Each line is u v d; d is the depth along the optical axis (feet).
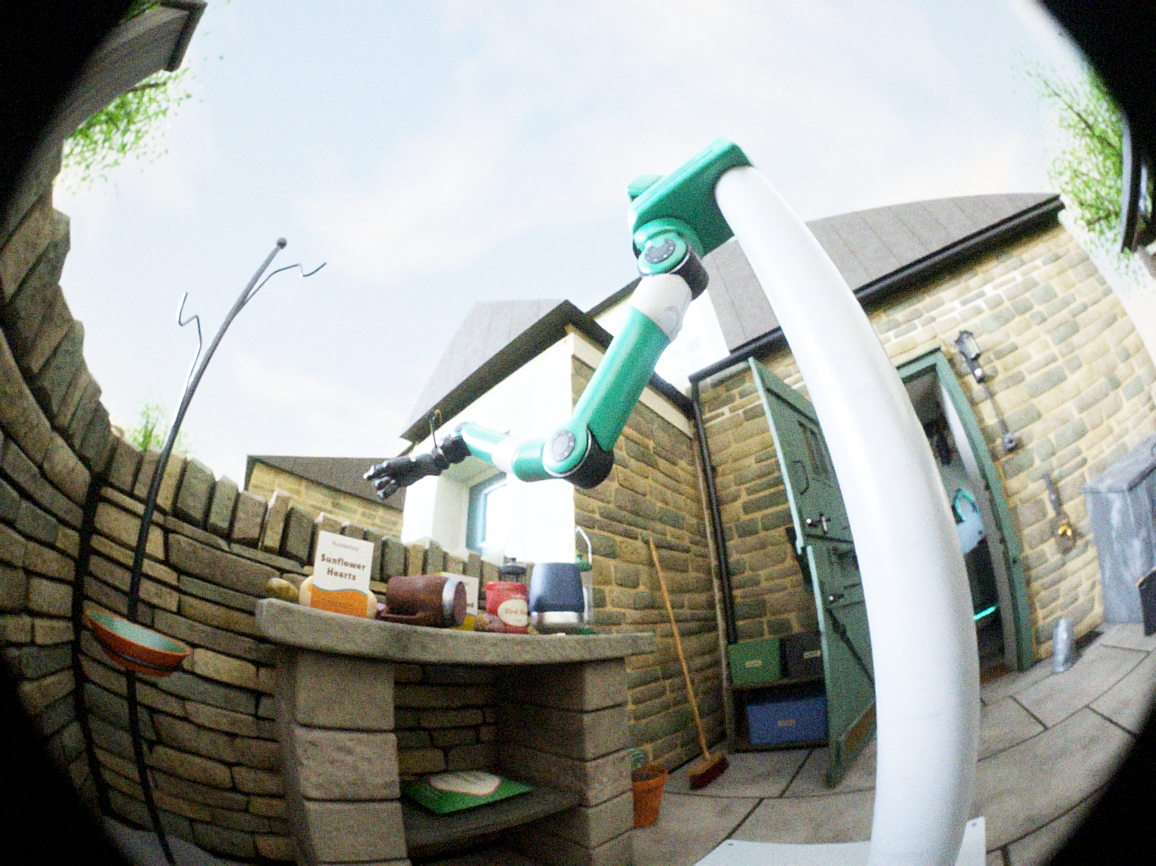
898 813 0.519
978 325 5.479
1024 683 2.399
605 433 2.184
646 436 8.240
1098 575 2.100
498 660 2.187
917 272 6.435
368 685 1.695
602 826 2.250
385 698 1.730
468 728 3.195
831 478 6.183
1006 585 4.018
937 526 0.868
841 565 4.929
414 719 2.817
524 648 2.368
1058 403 3.698
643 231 2.423
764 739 5.103
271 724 1.829
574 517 5.643
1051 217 3.575
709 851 2.234
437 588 2.590
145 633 0.960
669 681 5.880
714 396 10.104
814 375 1.380
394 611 2.528
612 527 6.231
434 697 3.089
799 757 4.253
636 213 2.423
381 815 1.280
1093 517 2.444
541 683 3.161
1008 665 3.462
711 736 6.109
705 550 8.523
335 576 1.949
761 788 3.516
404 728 2.773
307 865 0.928
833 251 8.167
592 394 2.219
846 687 3.770
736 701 6.550
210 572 1.986
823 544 4.935
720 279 10.585
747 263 10.066
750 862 1.112
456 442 2.992
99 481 1.319
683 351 12.921
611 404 2.184
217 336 1.936
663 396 9.674
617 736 2.873
